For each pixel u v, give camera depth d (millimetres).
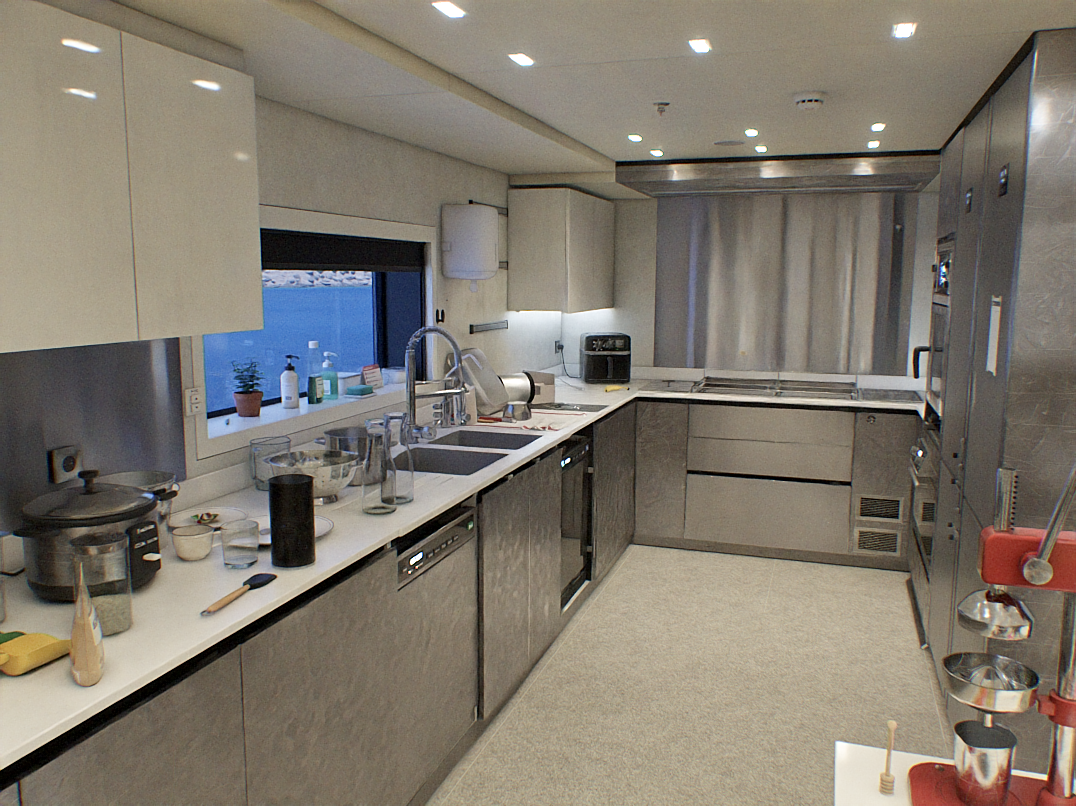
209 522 2369
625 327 5822
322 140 3123
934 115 3314
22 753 1261
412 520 2418
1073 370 2253
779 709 3289
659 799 2719
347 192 3298
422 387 3985
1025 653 2379
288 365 3217
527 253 4883
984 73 2633
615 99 3045
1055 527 1104
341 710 2118
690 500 5136
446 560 2715
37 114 1622
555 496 3707
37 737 1285
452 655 2798
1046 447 2296
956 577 3029
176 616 1734
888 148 4161
